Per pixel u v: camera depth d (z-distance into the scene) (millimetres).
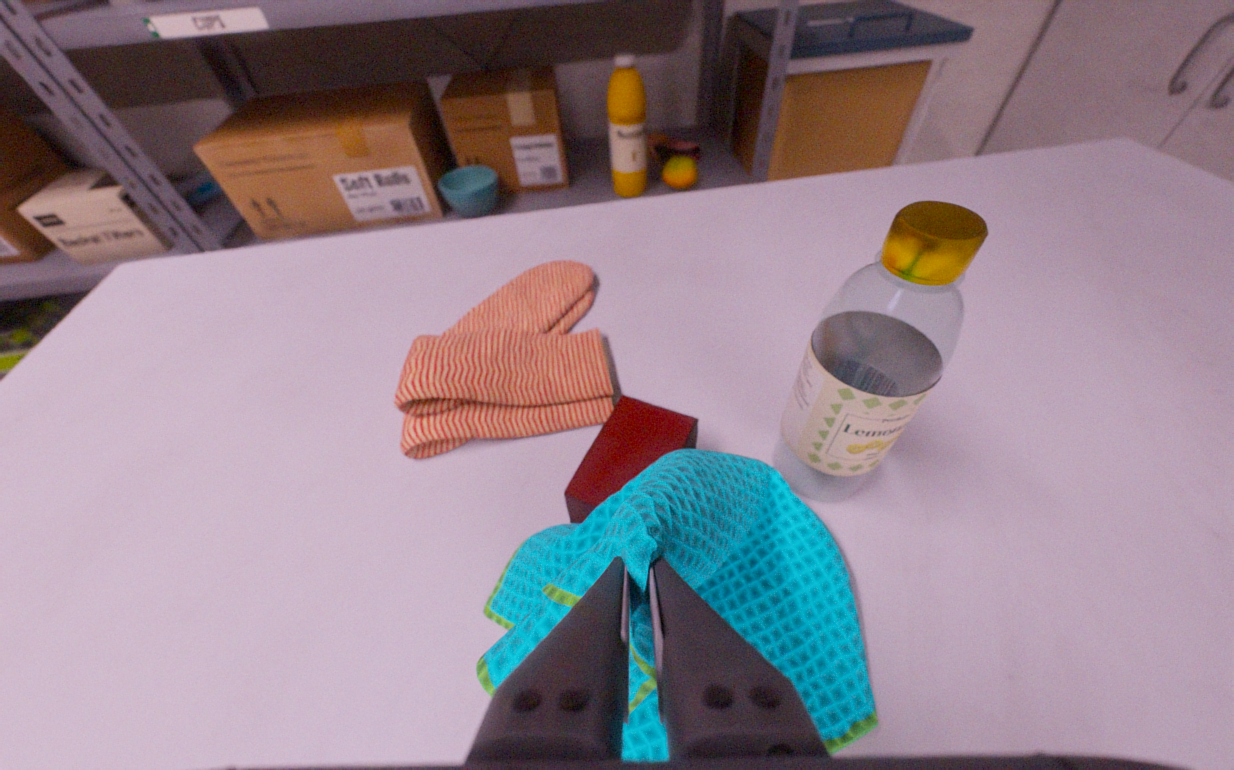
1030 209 490
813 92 998
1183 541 254
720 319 397
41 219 889
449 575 262
